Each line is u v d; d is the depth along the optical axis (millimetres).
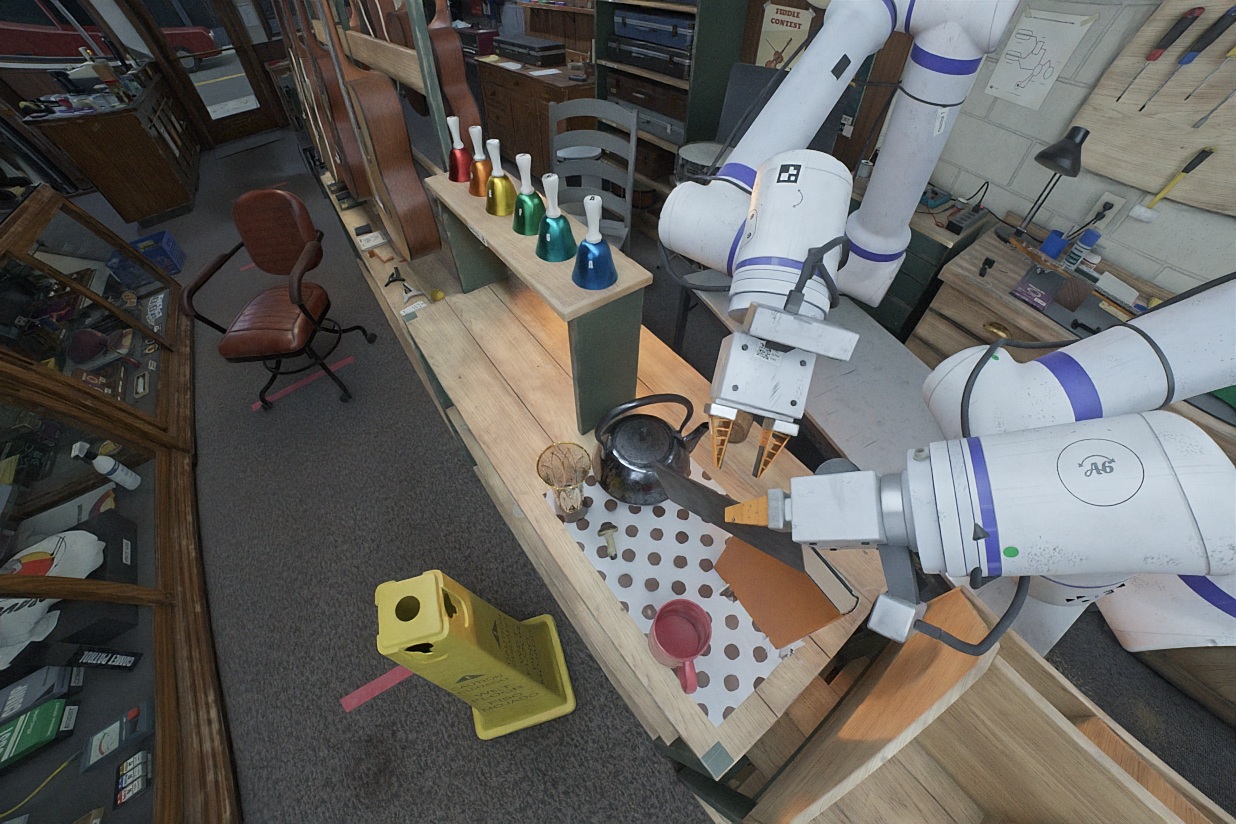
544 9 3156
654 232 2937
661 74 2250
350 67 870
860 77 1715
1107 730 470
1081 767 359
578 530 744
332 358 2161
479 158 820
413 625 561
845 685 907
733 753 532
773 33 1915
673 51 2105
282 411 1923
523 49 3011
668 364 1013
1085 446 216
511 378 973
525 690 991
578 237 754
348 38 1253
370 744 1117
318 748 1094
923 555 267
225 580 1395
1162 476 184
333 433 1853
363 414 1928
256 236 1692
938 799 534
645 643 628
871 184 859
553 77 2752
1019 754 420
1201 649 1061
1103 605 549
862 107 1780
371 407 1956
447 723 1175
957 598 606
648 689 586
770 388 399
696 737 545
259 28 4167
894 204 838
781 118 549
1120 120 1098
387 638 547
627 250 2290
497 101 3422
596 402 827
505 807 1042
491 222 787
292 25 1279
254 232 1679
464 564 1504
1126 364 309
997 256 1327
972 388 374
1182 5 942
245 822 960
